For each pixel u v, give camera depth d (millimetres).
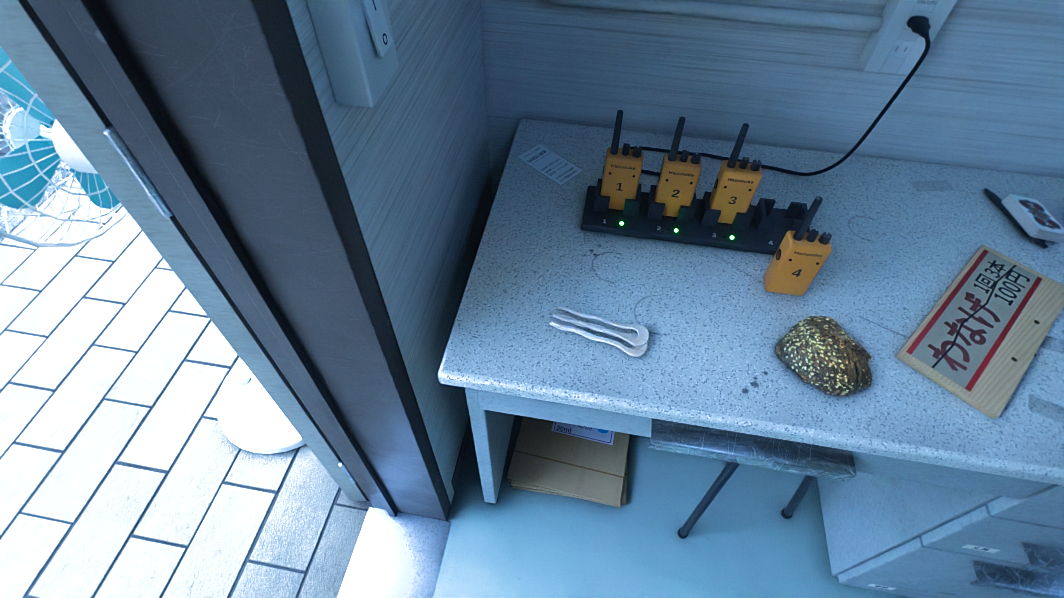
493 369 711
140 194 548
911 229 881
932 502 906
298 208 512
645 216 872
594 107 1039
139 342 1590
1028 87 875
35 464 1361
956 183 954
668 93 990
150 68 417
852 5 829
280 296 638
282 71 404
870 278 815
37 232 1867
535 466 1338
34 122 857
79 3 370
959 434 660
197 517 1285
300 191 493
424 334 874
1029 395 694
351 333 676
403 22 613
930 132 961
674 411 677
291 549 1242
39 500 1306
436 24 721
